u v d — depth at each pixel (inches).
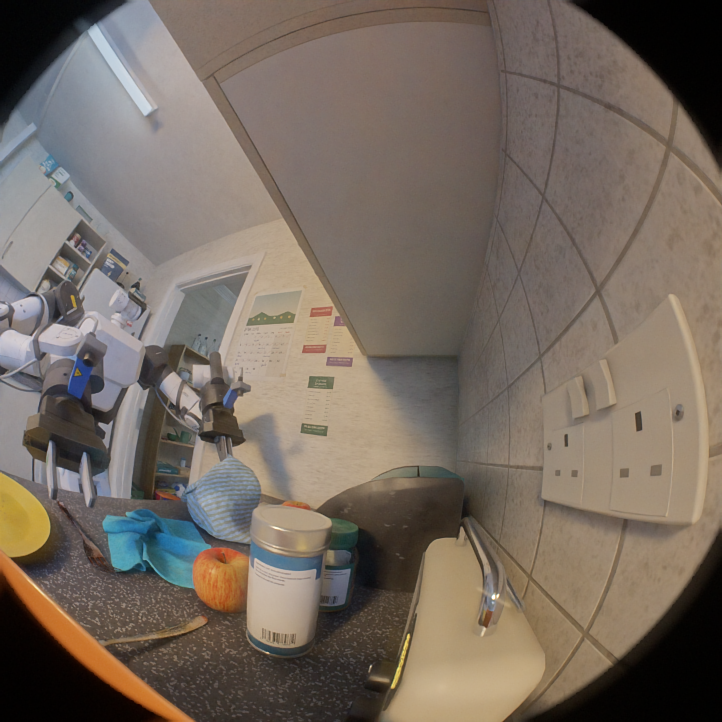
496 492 9.48
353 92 5.97
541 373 6.70
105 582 2.43
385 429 28.38
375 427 28.82
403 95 5.82
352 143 8.38
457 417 26.47
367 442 28.28
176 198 47.99
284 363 36.47
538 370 6.96
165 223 56.23
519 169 5.92
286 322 39.89
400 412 28.76
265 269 48.38
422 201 10.87
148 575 4.62
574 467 3.55
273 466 29.96
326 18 2.54
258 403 34.84
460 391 25.03
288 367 36.04
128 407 45.37
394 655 3.43
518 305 8.80
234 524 12.56
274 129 7.70
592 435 3.16
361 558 9.94
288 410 33.01
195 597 4.84
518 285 8.59
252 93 5.77
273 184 10.79
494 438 11.51
